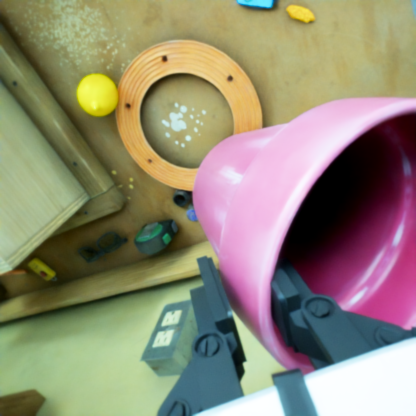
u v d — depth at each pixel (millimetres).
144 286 678
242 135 212
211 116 534
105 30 502
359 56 438
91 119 593
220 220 169
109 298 786
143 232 649
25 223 513
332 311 107
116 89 525
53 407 553
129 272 737
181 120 550
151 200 659
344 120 123
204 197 201
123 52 514
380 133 174
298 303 114
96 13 492
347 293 208
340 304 204
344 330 98
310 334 109
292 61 461
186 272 624
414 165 187
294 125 139
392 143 180
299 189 114
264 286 121
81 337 699
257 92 496
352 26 422
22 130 562
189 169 575
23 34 539
